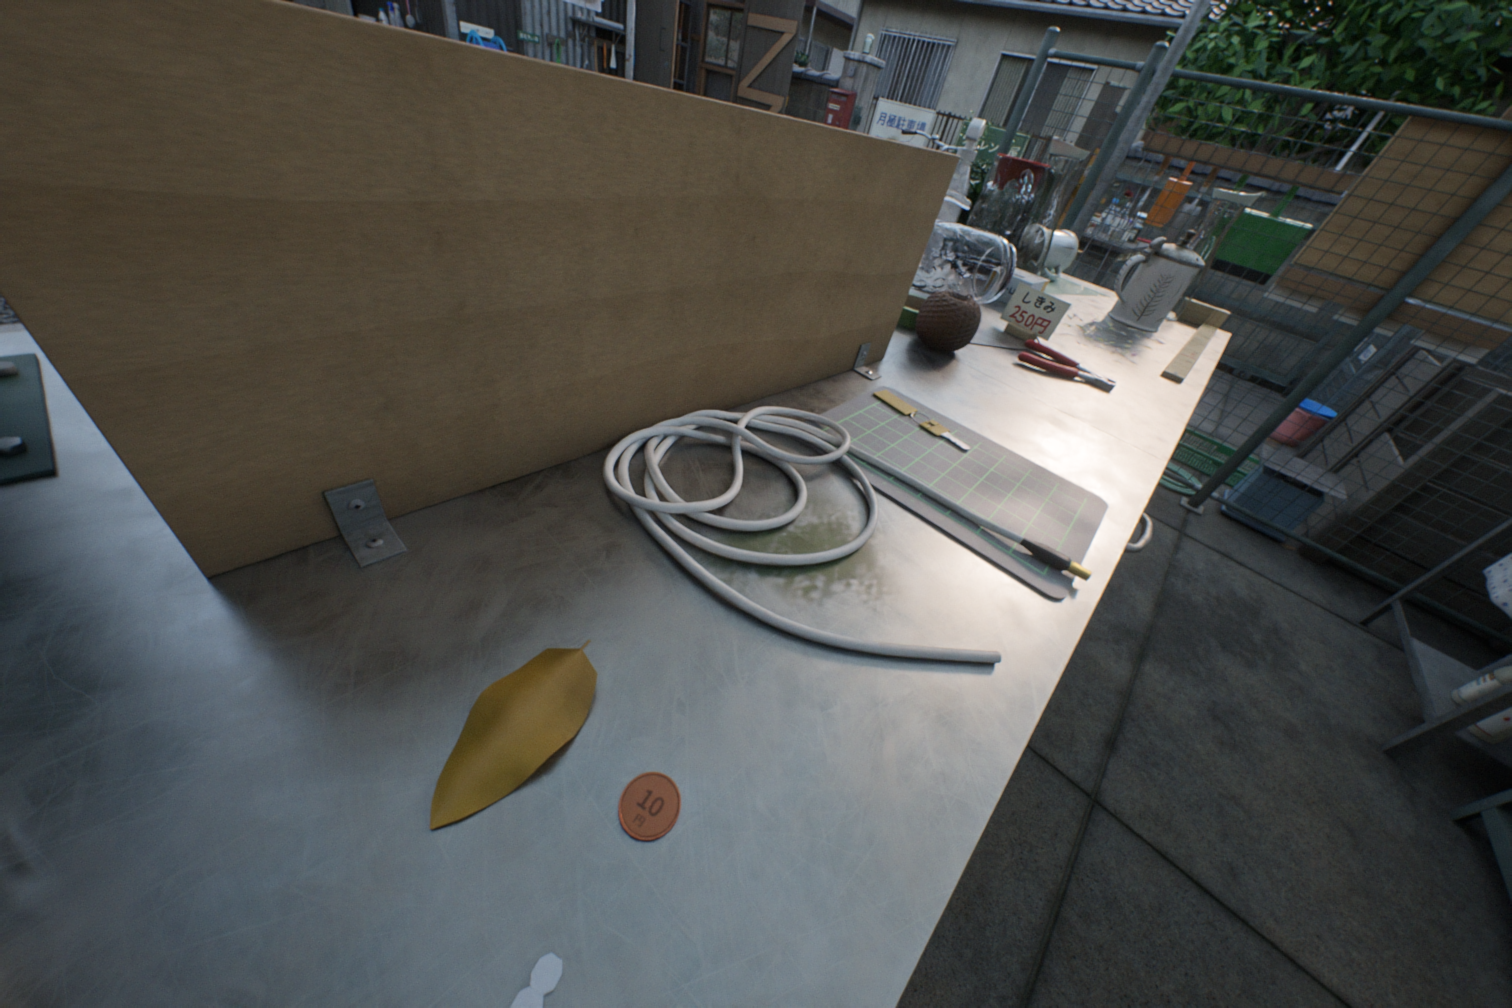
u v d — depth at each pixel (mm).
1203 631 1656
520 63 206
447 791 181
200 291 177
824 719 236
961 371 636
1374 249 1738
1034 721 259
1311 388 1919
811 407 477
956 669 275
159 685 192
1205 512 2309
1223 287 4273
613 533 300
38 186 144
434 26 4131
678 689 233
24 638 195
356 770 184
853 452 418
